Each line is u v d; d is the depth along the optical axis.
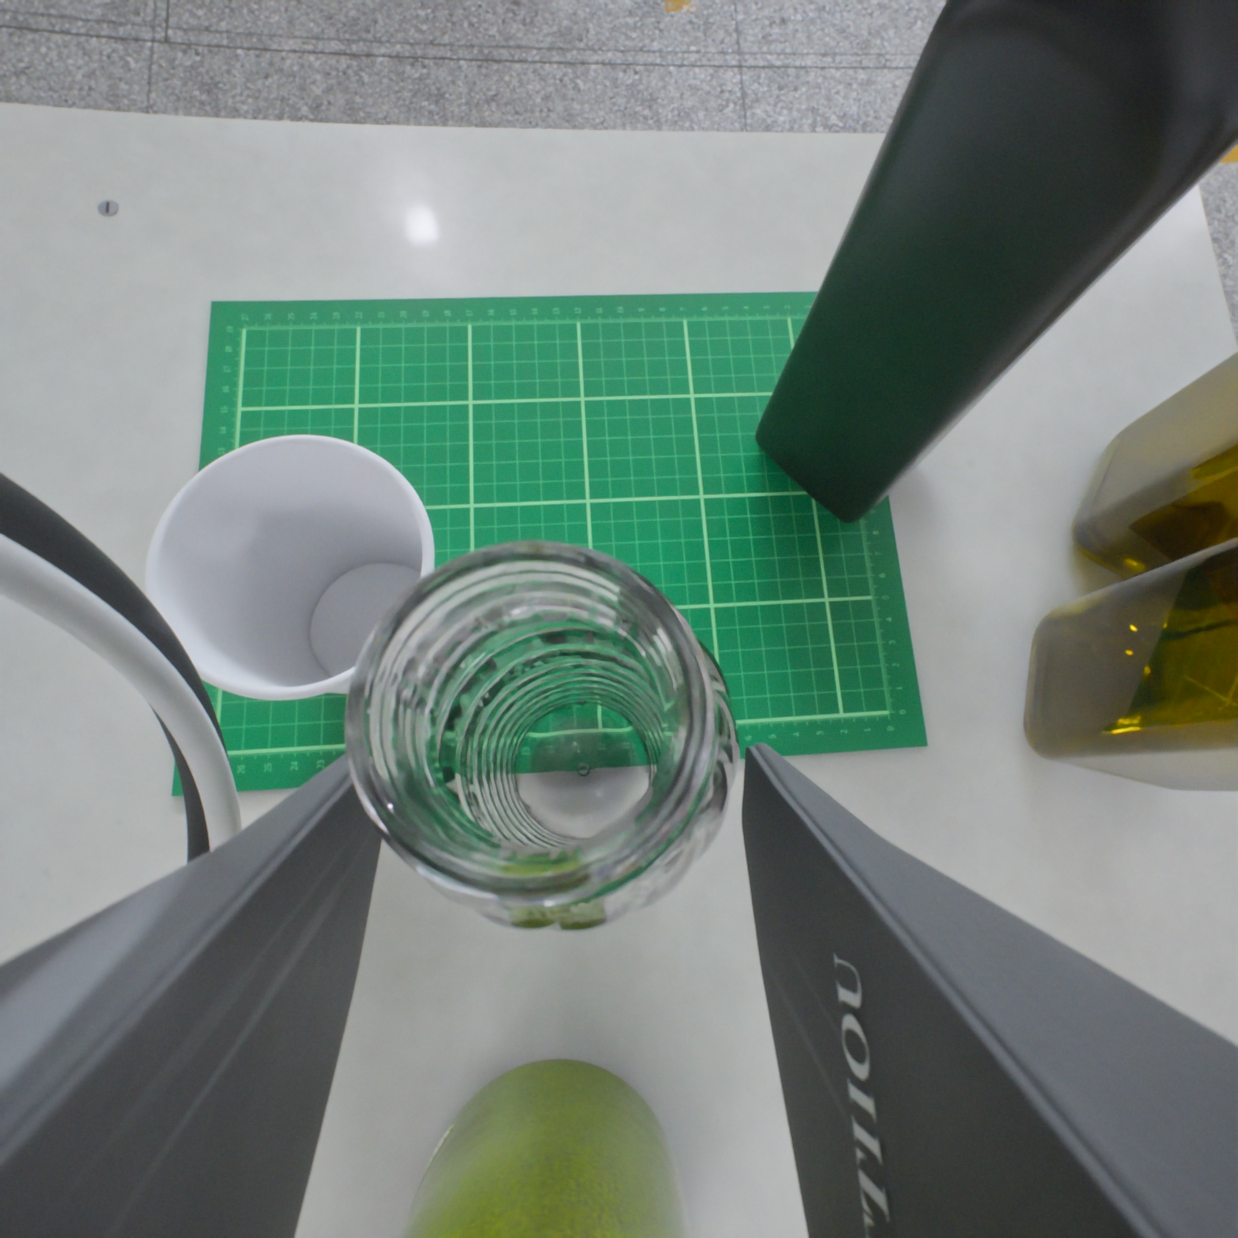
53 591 0.075
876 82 1.308
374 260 0.337
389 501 0.235
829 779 0.292
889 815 0.290
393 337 0.326
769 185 0.361
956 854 0.288
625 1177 0.190
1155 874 0.291
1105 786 0.298
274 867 0.062
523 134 0.359
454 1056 0.261
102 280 0.327
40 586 0.074
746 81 1.292
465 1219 0.168
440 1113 0.256
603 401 0.325
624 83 1.275
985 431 0.335
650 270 0.345
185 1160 0.051
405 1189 0.251
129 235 0.333
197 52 1.233
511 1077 0.248
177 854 0.272
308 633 0.284
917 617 0.311
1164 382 0.347
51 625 0.289
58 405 0.311
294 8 1.268
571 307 0.335
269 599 0.257
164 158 0.343
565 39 1.290
